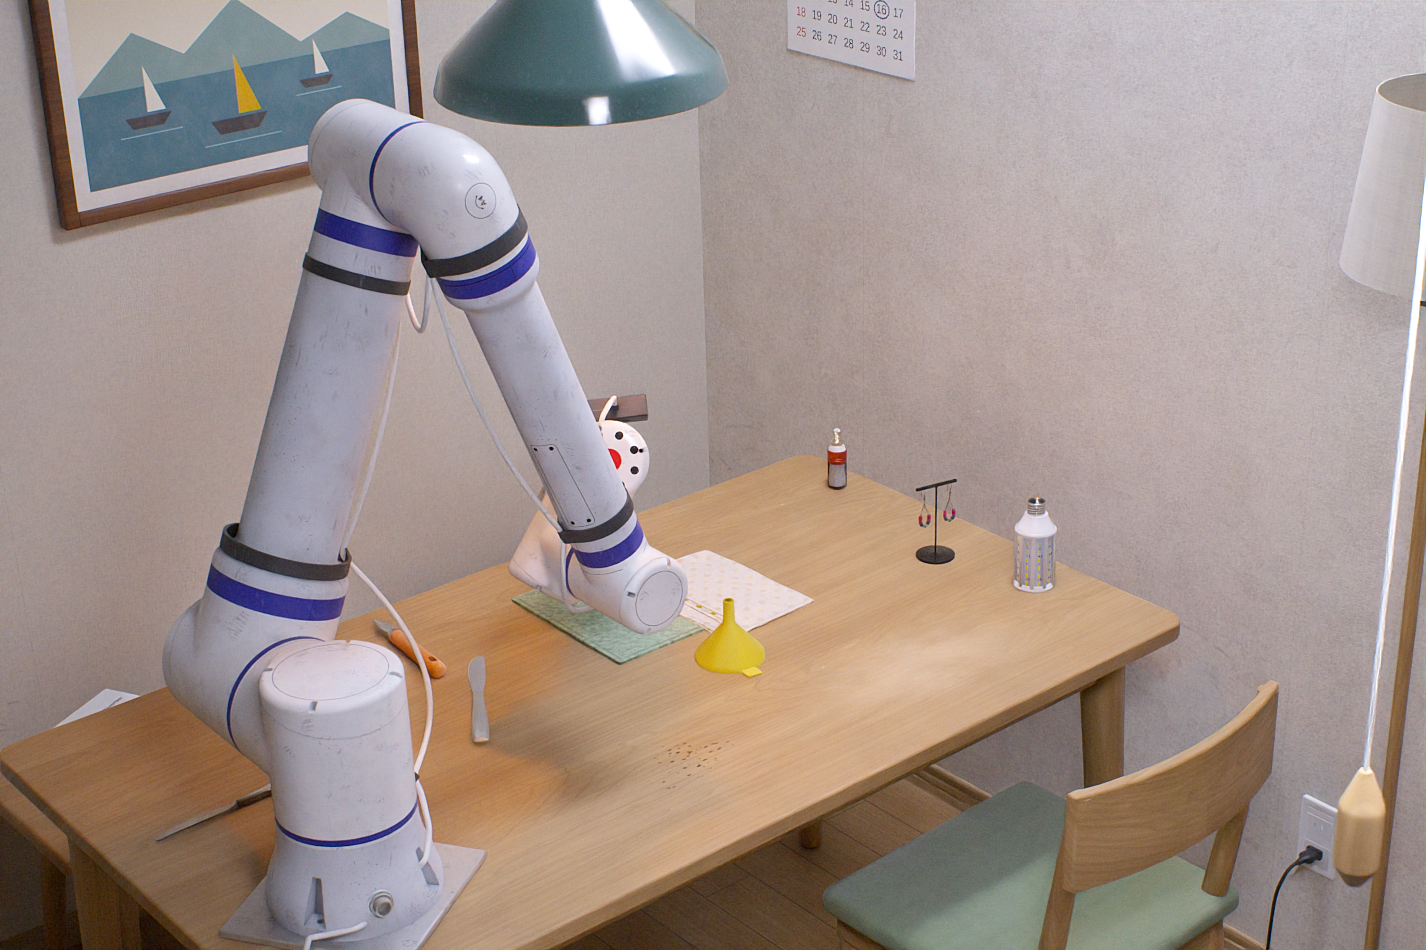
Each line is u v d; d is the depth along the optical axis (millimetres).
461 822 2725
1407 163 2610
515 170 3813
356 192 2476
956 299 3659
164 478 3556
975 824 3174
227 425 3601
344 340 2506
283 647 2527
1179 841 2744
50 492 3433
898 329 3789
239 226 3504
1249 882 3532
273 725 2426
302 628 2559
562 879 2612
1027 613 3181
